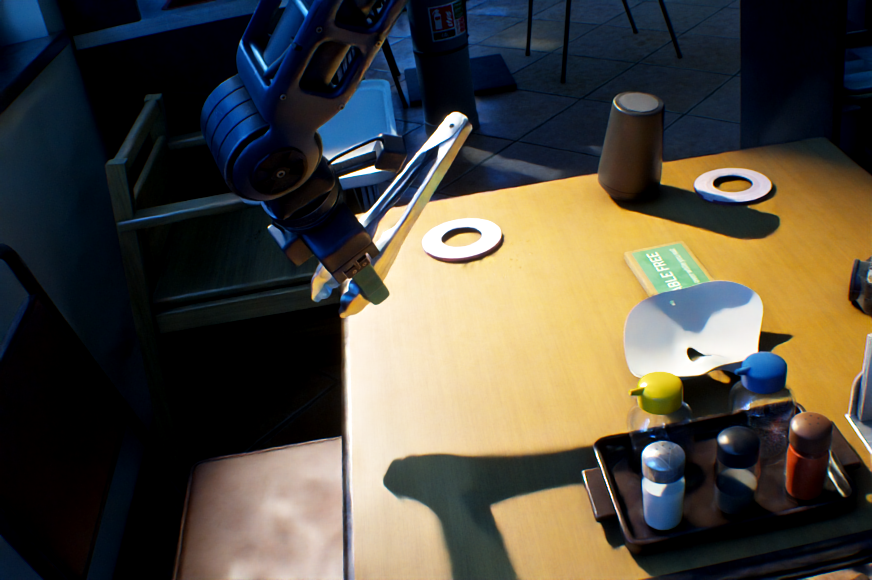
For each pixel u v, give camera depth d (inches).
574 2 188.75
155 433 75.07
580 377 36.36
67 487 38.90
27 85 58.34
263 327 85.76
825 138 51.61
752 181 47.73
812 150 50.51
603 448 32.19
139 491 68.89
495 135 132.40
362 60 25.56
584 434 33.45
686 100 133.70
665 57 151.34
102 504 41.26
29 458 36.98
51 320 43.20
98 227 71.40
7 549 47.53
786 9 72.74
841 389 33.14
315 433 80.69
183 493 50.53
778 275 40.29
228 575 43.04
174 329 62.17
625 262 43.23
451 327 40.79
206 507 47.49
